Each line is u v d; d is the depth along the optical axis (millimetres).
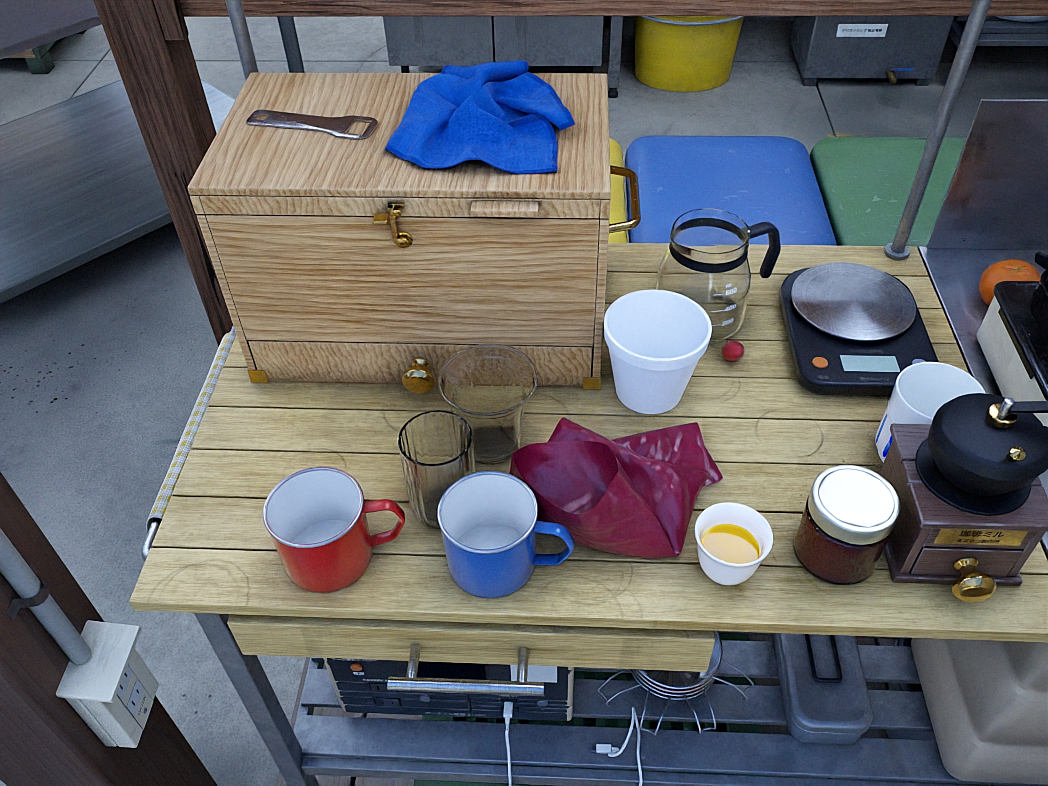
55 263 2096
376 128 873
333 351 947
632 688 1152
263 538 844
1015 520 730
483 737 1156
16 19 1703
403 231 831
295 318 916
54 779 927
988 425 715
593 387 964
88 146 2458
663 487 830
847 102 2875
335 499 830
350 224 829
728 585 791
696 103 2893
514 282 868
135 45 1068
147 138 1158
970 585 746
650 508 803
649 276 1101
